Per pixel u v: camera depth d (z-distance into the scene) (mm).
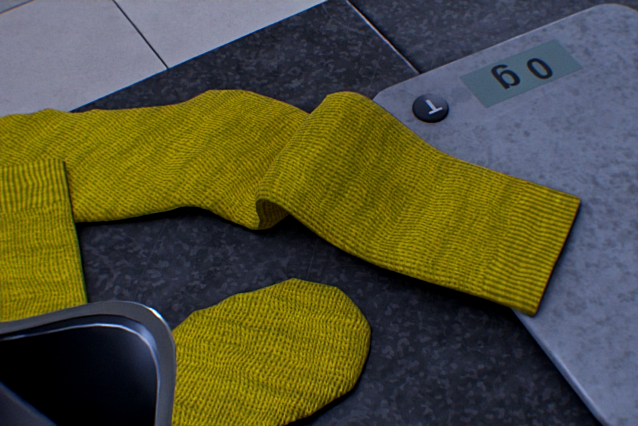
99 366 299
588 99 604
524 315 524
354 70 640
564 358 510
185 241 568
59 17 1976
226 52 647
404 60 645
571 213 548
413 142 566
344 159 551
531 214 547
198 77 635
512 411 515
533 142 586
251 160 582
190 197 568
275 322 531
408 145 564
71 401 311
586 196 565
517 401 518
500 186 557
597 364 509
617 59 622
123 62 1913
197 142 590
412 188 557
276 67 640
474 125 592
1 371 302
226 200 569
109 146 593
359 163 553
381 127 561
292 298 539
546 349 515
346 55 646
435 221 546
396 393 520
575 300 529
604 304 528
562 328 520
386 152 558
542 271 528
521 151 582
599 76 614
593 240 549
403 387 522
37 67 1904
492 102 601
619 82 612
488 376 525
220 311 534
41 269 543
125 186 578
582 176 573
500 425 511
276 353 522
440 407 516
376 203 550
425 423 511
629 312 525
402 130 565
